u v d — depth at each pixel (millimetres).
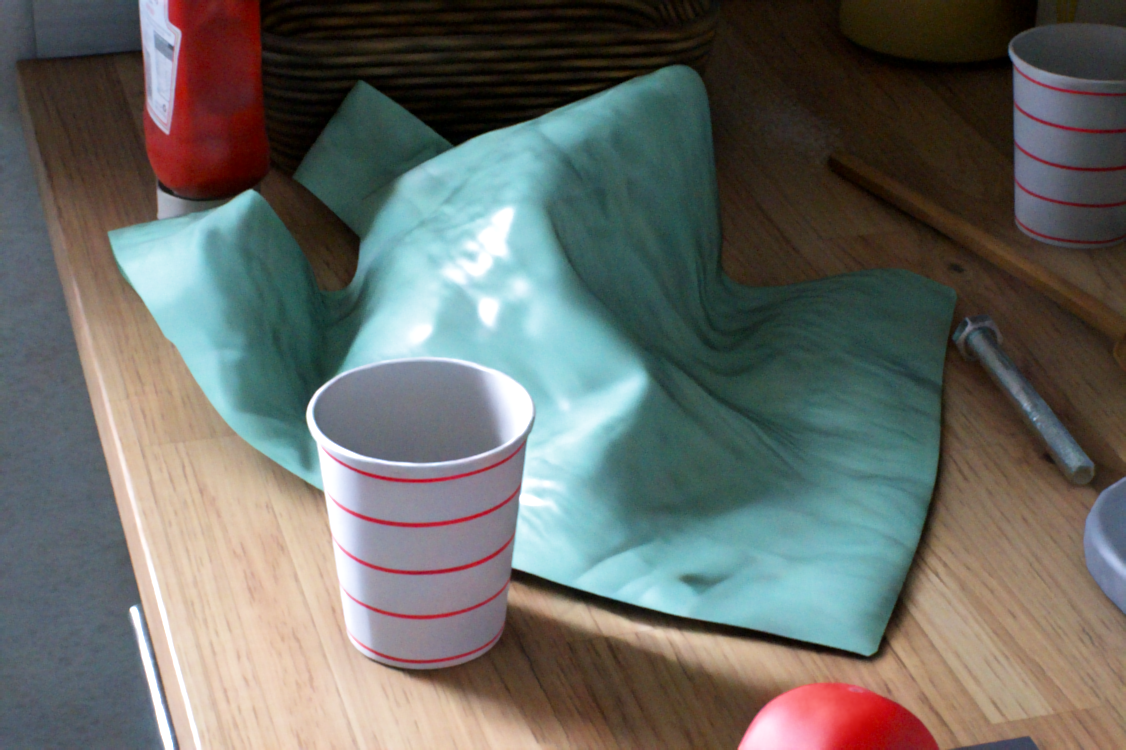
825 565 951
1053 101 1179
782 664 906
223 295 1055
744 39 1455
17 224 1460
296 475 1018
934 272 1189
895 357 1096
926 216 1223
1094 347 1125
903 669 904
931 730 872
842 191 1270
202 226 1088
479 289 1040
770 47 1444
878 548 962
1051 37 1230
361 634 902
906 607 939
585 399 1007
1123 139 1183
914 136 1333
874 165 1299
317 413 887
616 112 1095
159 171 1194
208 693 886
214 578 951
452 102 1245
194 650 909
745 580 946
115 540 1571
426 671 899
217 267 1065
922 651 914
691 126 1112
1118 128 1179
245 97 1162
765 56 1432
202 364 1035
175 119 1165
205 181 1171
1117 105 1172
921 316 1125
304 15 1380
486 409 914
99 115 1344
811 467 1019
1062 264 1199
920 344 1112
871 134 1334
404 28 1391
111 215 1233
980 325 1103
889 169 1294
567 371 1013
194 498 1001
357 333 1080
